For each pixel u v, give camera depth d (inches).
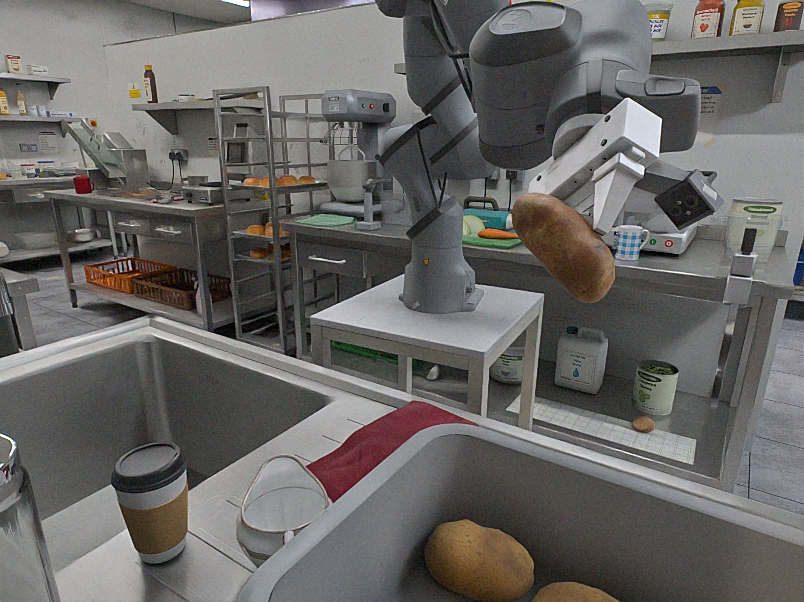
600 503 18.03
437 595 18.71
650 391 82.73
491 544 17.93
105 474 42.39
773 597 15.57
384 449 26.13
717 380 62.27
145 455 19.81
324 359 44.14
